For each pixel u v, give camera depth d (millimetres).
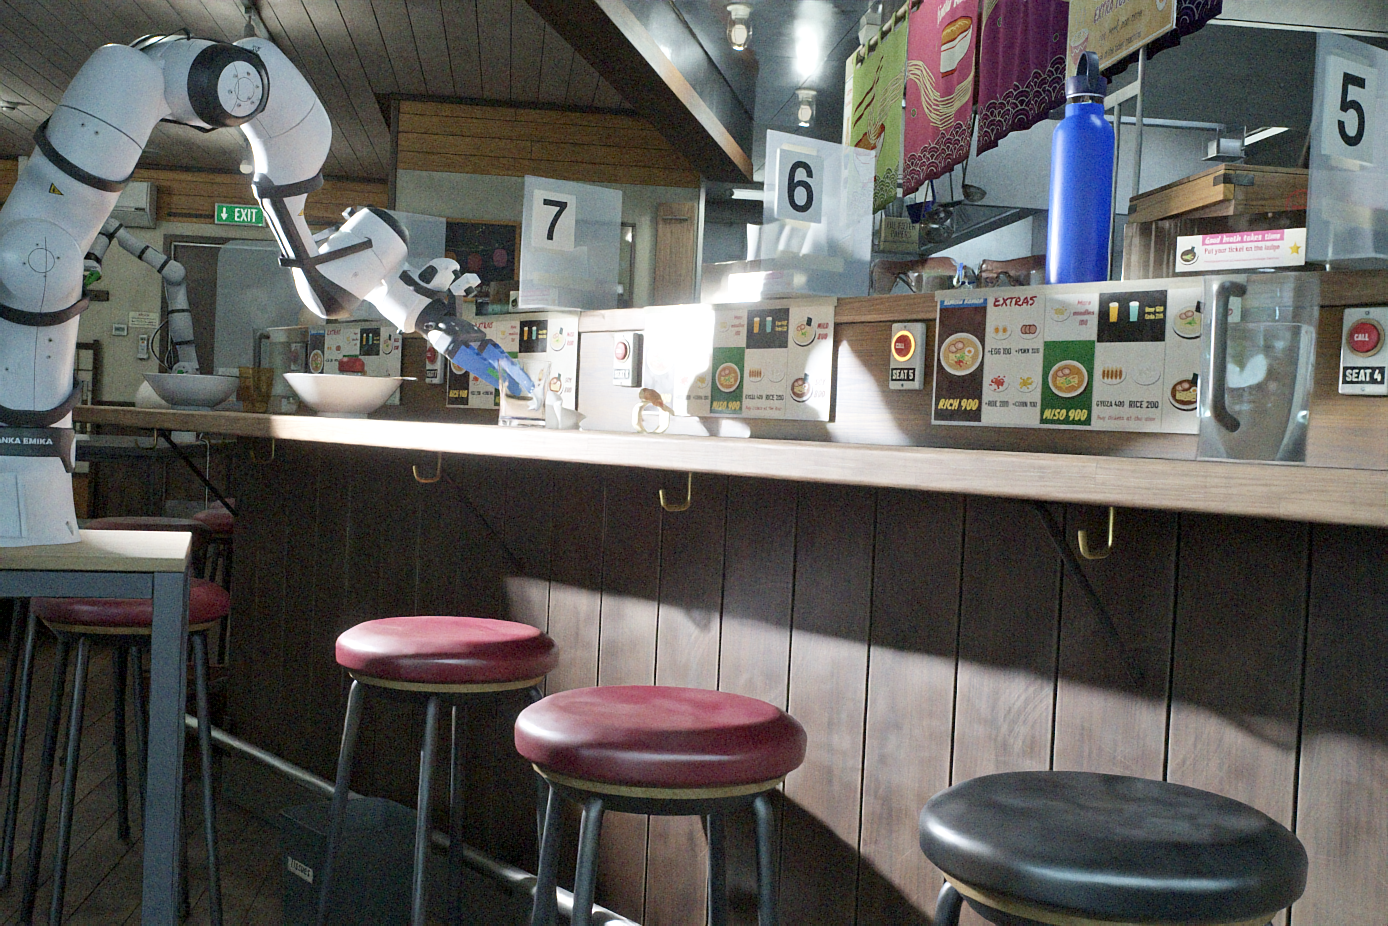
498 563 2688
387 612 3002
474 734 2740
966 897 1257
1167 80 3923
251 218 10310
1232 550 1581
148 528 3810
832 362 2132
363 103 7919
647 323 2455
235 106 1944
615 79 5630
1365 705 1469
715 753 1511
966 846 1212
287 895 2449
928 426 1991
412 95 7636
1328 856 1495
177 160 10039
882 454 1523
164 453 5759
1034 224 9329
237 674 3566
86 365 10170
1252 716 1560
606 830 2423
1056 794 1325
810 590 2071
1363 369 1524
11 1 6208
